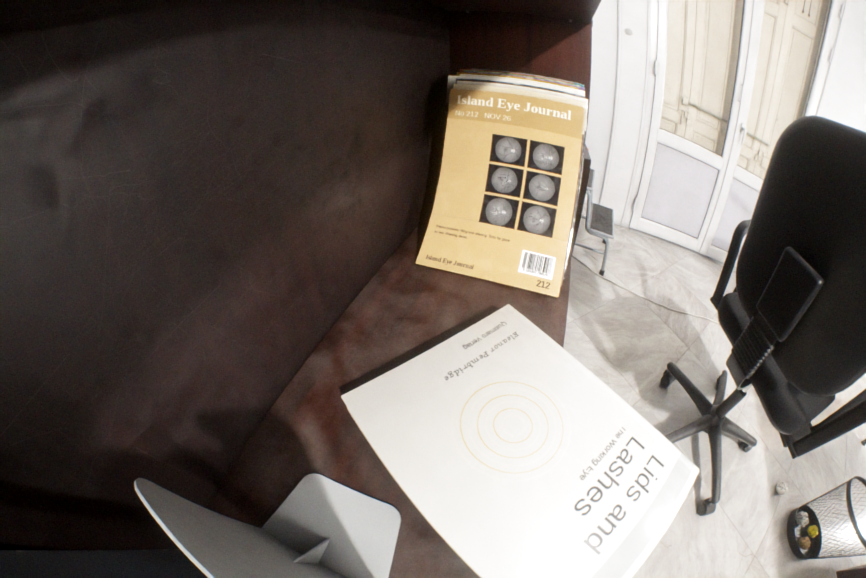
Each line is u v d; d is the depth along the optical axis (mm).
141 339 130
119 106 73
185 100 116
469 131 424
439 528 175
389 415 253
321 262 322
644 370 980
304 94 218
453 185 457
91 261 86
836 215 135
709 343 1023
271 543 144
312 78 217
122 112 77
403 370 290
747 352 373
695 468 168
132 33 55
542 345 307
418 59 372
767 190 306
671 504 151
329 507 202
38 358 51
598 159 1652
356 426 270
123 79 67
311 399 291
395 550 177
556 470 205
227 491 196
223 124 155
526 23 367
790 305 249
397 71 337
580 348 1095
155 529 111
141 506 106
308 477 222
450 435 238
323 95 240
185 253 160
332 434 262
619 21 956
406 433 240
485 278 426
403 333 360
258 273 238
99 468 80
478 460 220
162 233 137
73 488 55
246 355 239
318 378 311
